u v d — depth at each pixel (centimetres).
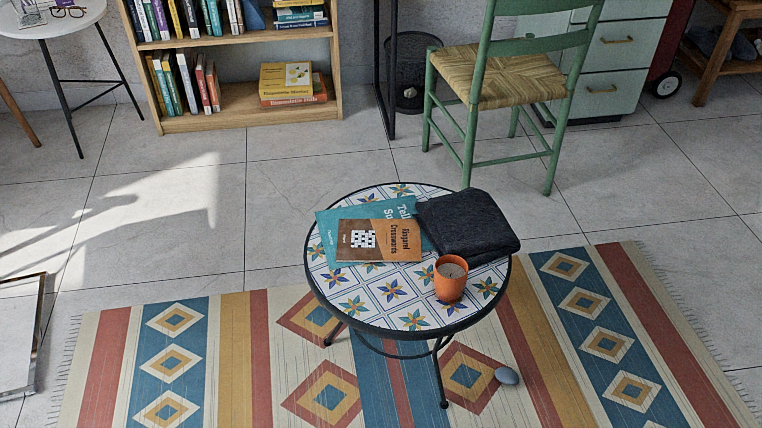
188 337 178.1
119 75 265.1
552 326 180.6
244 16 244.4
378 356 173.1
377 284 138.8
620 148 247.0
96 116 265.7
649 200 223.2
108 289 192.4
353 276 140.6
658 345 175.5
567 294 189.7
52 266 199.8
